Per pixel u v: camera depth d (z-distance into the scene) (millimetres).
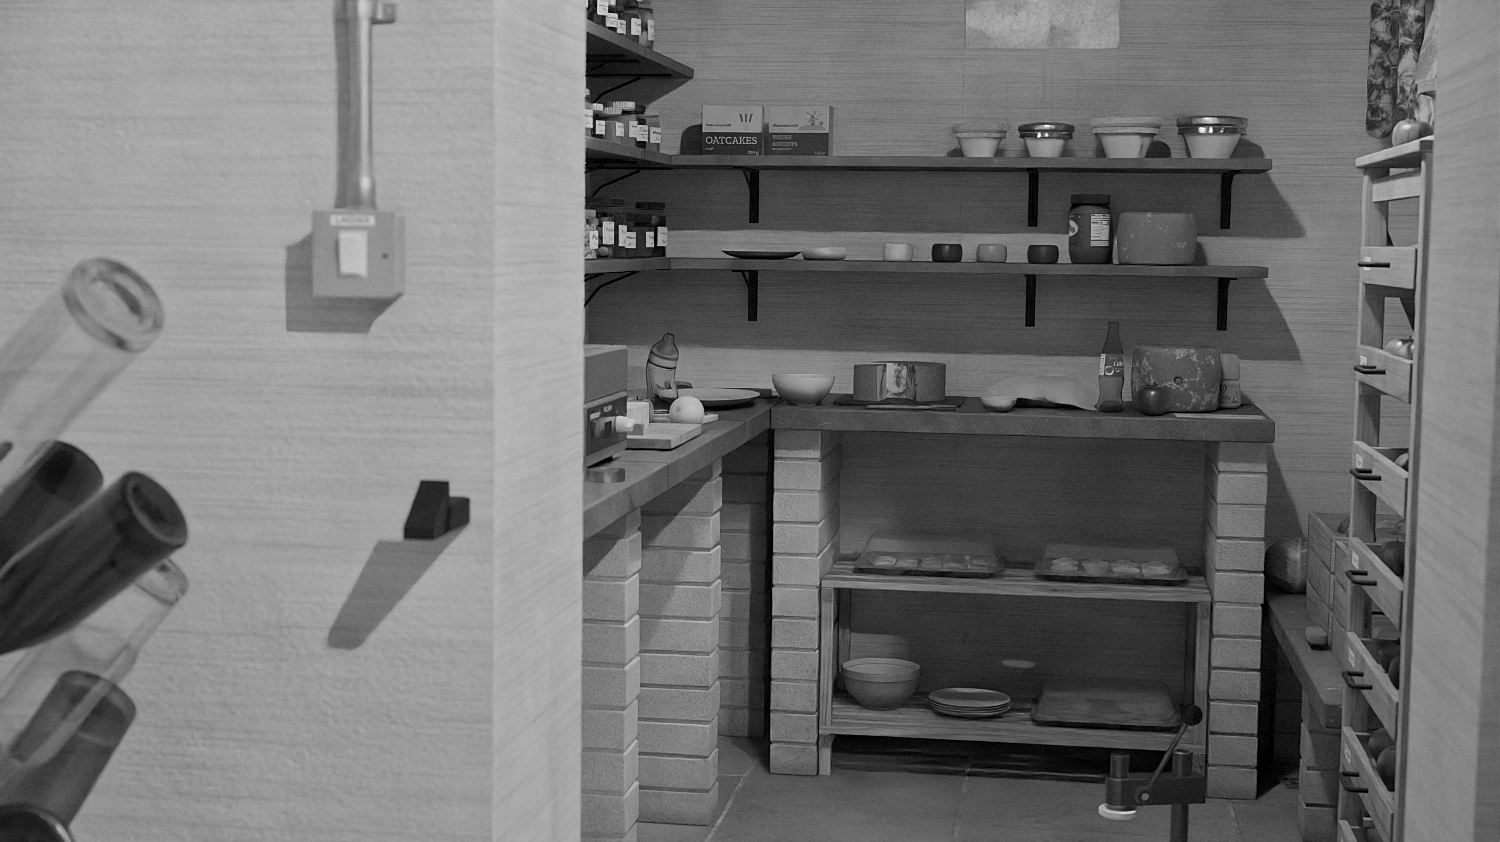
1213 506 4690
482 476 1845
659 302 5207
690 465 3709
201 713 1907
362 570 1870
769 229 5146
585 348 3542
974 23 5069
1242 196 4957
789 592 4757
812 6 5082
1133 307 5021
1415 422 2920
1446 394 1911
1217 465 4602
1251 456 4566
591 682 3503
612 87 5179
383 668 1875
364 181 1811
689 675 4346
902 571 4831
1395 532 4416
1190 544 5048
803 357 5160
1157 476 5047
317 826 1899
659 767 4374
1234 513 4581
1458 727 1810
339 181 1842
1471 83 1831
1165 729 4768
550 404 2035
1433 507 1962
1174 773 3630
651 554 4336
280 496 1877
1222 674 4619
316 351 1859
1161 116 4971
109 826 1932
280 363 1866
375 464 1860
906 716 4907
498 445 1852
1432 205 2012
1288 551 4742
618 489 3125
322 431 1865
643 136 4679
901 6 5047
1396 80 4478
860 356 5137
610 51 4423
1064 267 4743
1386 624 3694
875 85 5074
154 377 1886
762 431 4583
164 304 1879
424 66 1821
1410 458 2942
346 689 1883
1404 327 4924
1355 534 3517
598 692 3502
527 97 1918
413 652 1869
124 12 1861
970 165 4757
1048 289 5050
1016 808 4545
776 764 4800
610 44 4263
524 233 1921
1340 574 4003
